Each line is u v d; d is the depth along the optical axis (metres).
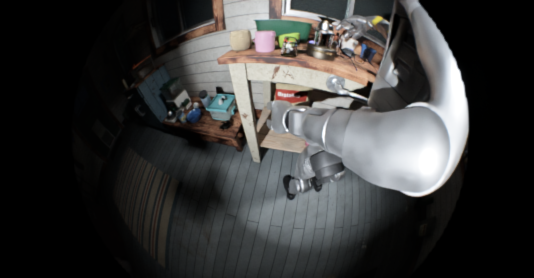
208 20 0.515
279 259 0.518
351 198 0.770
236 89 0.406
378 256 0.307
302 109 0.188
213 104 0.872
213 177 0.899
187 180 0.857
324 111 0.144
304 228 0.668
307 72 0.308
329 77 0.297
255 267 0.468
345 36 0.321
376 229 0.526
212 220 0.683
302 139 0.838
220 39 0.616
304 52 0.304
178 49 0.650
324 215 0.716
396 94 0.094
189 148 1.054
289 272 0.434
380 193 0.740
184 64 0.797
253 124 0.567
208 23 0.493
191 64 0.802
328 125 0.118
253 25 0.524
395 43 0.057
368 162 0.068
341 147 0.101
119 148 0.937
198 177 0.886
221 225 0.668
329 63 0.258
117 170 0.686
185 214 0.671
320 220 0.695
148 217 0.525
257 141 0.726
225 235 0.622
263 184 0.884
